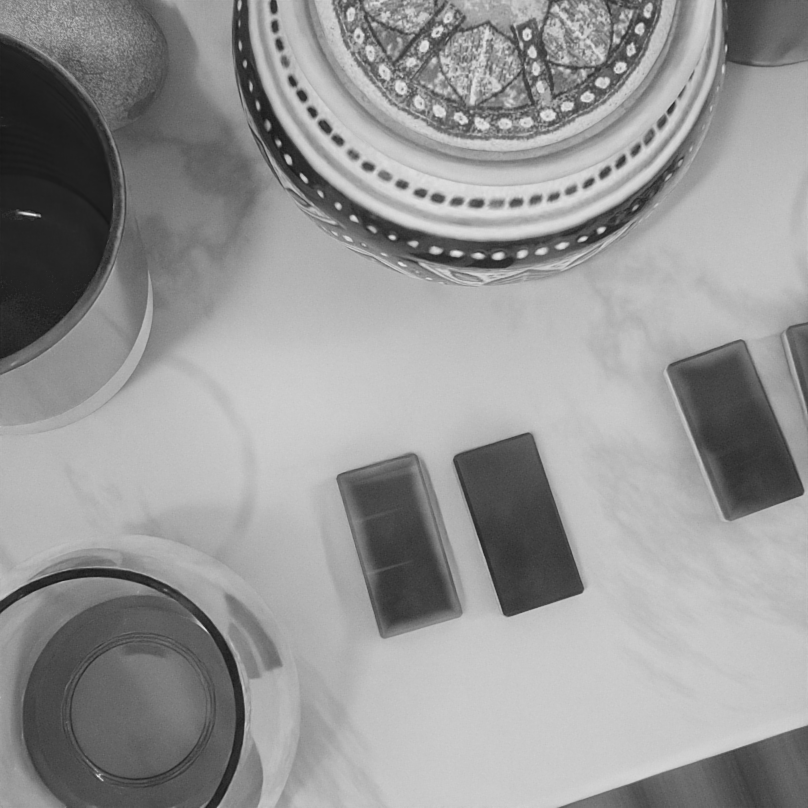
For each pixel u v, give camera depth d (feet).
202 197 1.619
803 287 1.637
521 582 1.552
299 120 1.367
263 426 1.590
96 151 1.333
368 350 1.606
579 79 1.300
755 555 1.596
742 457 1.579
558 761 1.559
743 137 1.656
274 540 1.575
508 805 1.551
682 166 1.423
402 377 1.604
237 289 1.608
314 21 1.329
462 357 1.610
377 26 1.296
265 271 1.612
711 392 1.587
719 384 1.588
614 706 1.569
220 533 1.573
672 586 1.588
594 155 1.304
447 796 1.549
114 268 1.248
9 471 1.572
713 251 1.638
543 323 1.619
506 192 1.346
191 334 1.599
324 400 1.597
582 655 1.574
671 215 1.641
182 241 1.612
